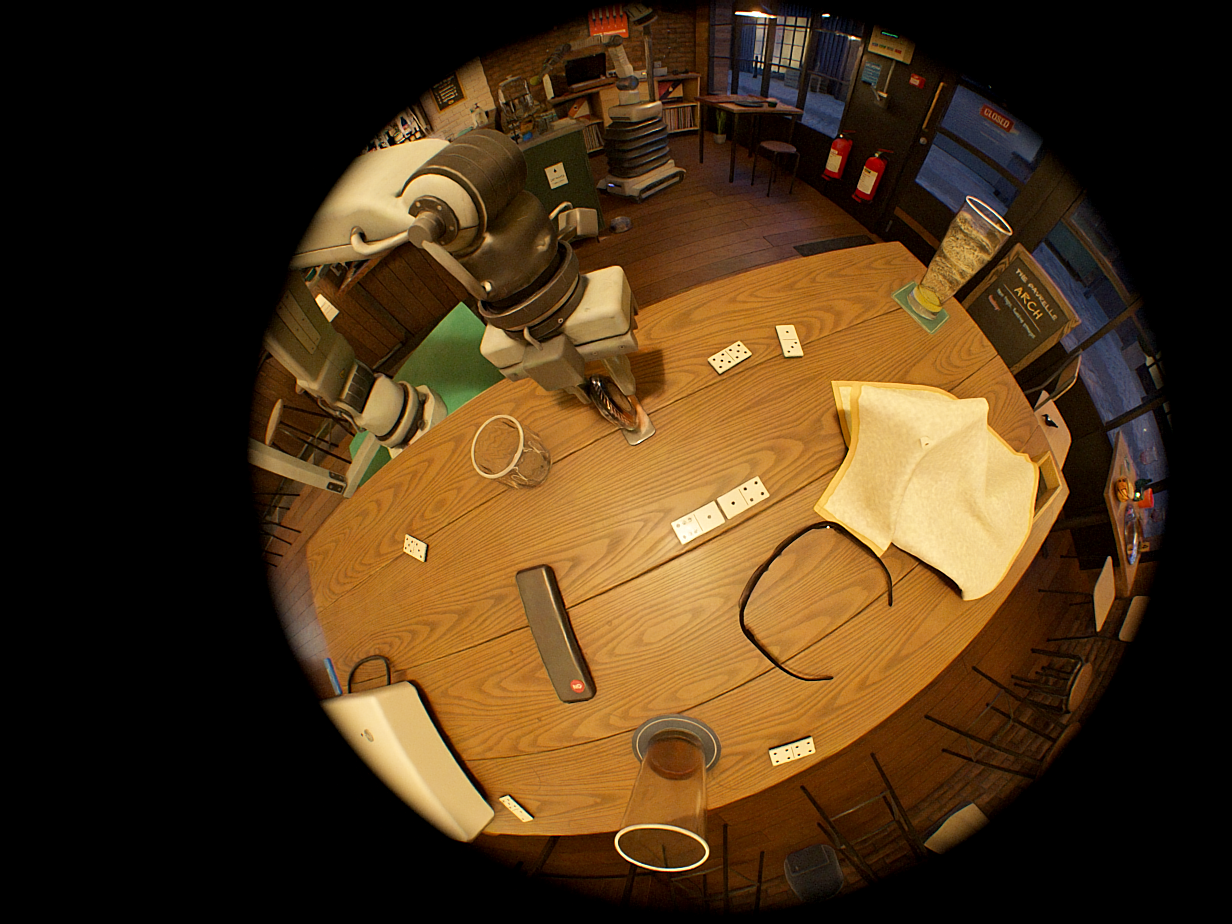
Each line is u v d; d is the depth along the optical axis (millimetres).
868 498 282
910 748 925
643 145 1556
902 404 215
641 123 1384
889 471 246
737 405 342
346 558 261
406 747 129
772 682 257
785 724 241
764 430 334
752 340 368
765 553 296
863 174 1497
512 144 79
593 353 205
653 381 349
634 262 1733
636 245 1790
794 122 1607
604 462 320
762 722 243
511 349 180
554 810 185
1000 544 248
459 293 1494
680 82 1902
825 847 675
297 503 1149
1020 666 1004
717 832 793
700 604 281
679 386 347
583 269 1721
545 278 143
